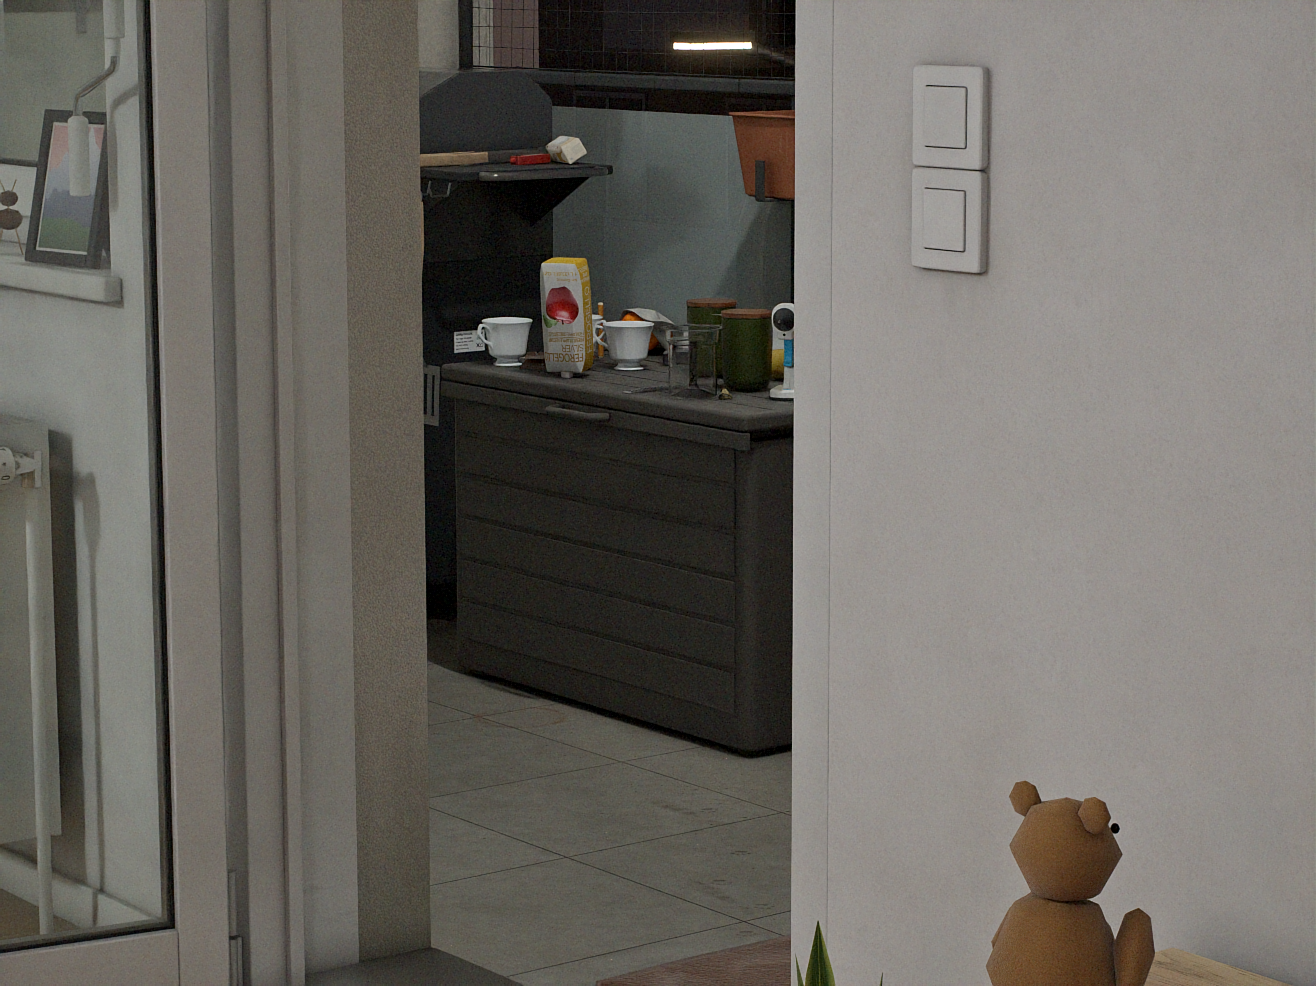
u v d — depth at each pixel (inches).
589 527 214.29
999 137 108.62
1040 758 110.09
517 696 221.54
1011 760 111.24
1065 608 108.39
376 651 159.85
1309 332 98.73
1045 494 108.60
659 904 172.26
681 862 180.34
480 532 224.58
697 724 207.30
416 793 162.43
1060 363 107.41
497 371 221.26
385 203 156.84
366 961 161.79
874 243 114.17
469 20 267.30
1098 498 106.64
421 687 161.79
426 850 163.26
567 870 178.78
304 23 152.77
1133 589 105.78
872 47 113.21
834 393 116.71
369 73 155.34
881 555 115.56
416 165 157.66
